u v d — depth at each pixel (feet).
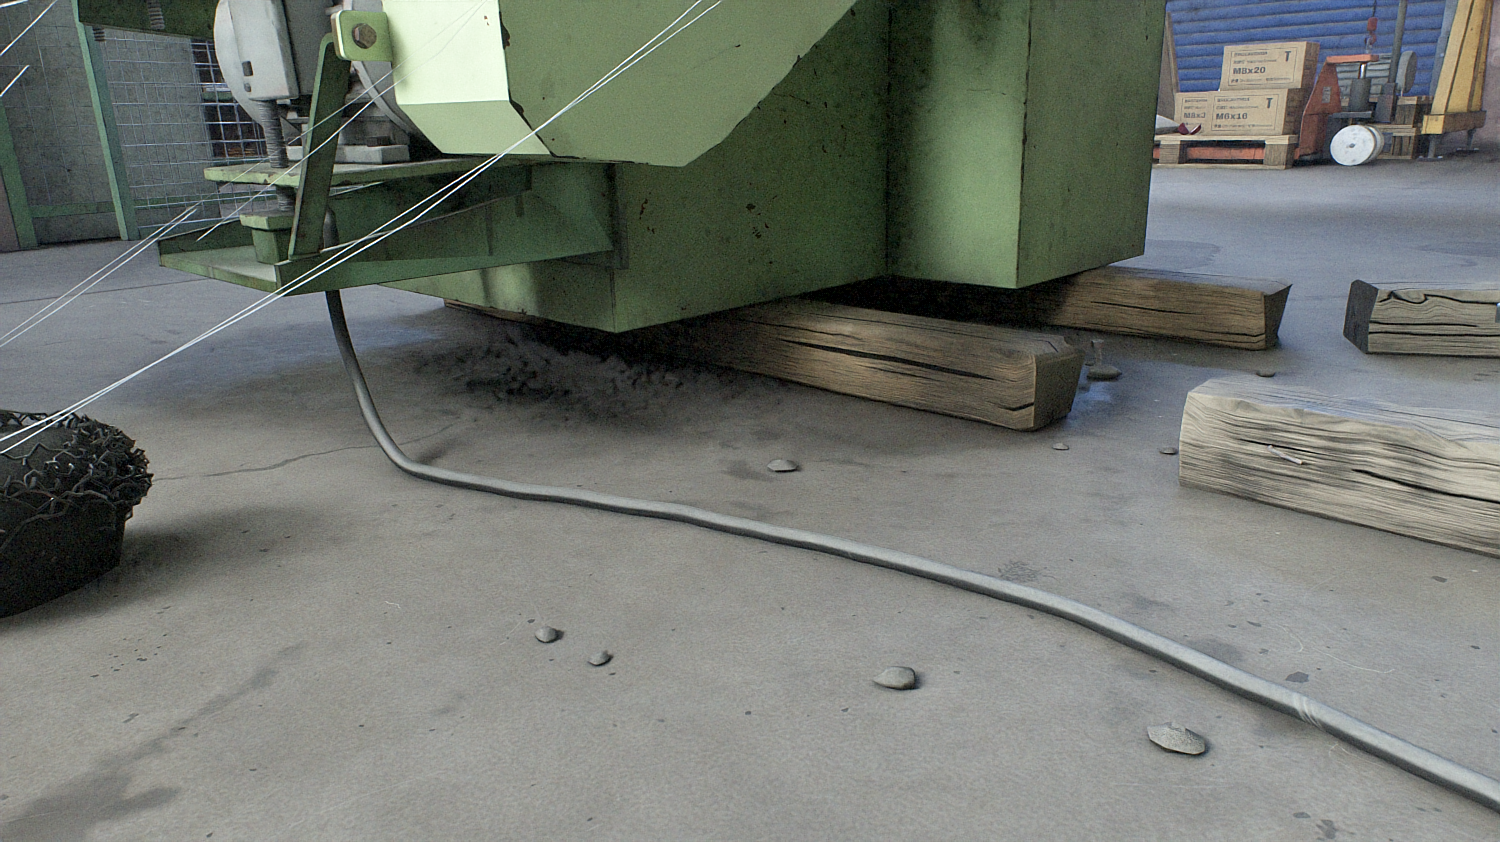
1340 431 2.367
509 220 3.010
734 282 3.843
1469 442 2.214
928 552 2.320
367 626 2.052
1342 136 14.530
